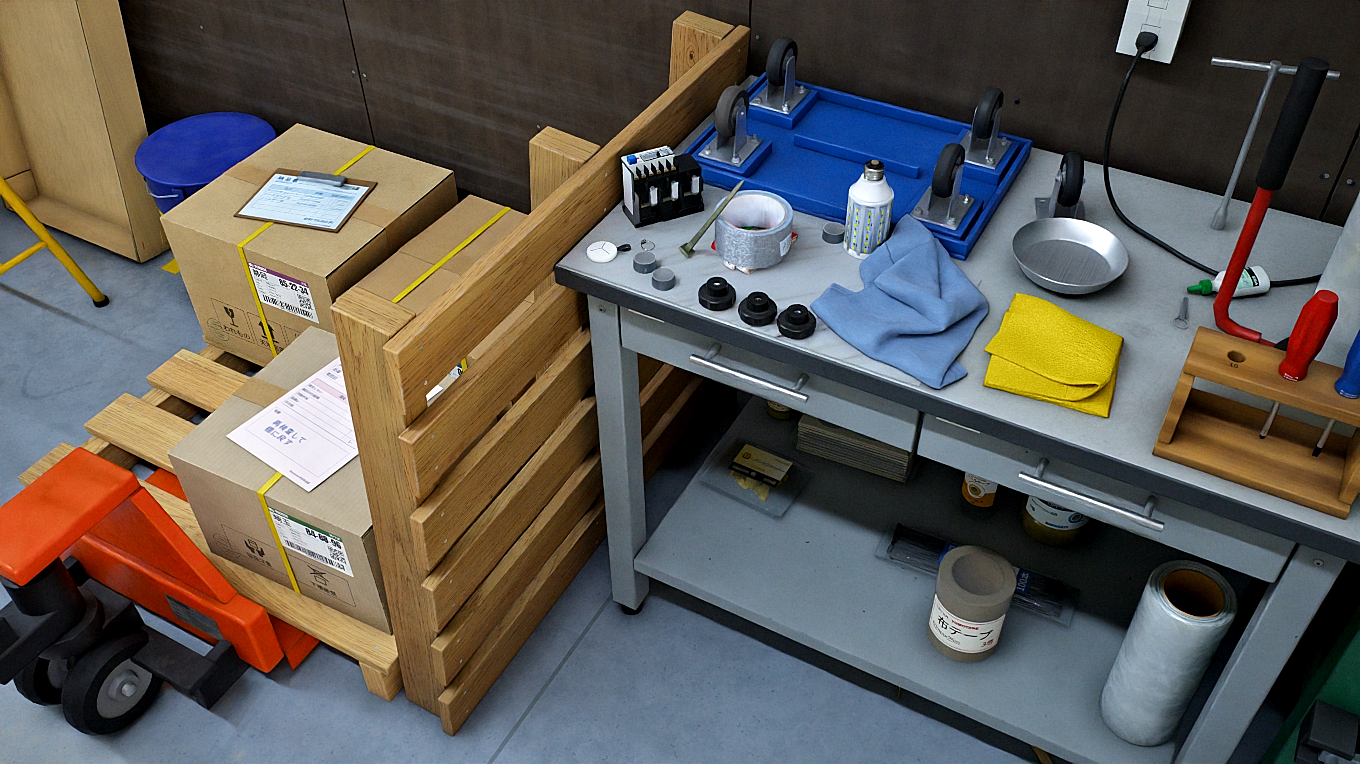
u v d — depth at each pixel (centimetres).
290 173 242.8
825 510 208.4
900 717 198.4
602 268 158.6
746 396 236.0
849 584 196.5
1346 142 159.4
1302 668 204.8
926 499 210.1
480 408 157.1
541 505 190.6
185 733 197.1
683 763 192.5
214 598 191.7
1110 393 139.8
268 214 231.9
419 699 197.9
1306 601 135.5
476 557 175.4
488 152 243.4
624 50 209.9
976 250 161.3
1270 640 141.8
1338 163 161.6
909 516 207.3
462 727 197.6
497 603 190.3
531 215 152.1
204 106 282.1
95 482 180.9
